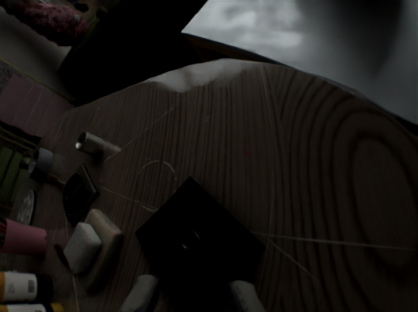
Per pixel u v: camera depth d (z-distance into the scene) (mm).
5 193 1407
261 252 71
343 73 110
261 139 128
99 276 148
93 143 300
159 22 1186
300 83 117
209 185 144
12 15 1934
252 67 168
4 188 1415
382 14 77
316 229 60
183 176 170
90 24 2256
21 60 1950
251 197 109
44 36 2030
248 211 104
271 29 215
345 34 115
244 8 282
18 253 235
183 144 194
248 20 262
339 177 63
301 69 157
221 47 312
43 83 1973
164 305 95
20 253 237
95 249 159
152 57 1542
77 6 1629
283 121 118
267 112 134
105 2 1498
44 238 284
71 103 2237
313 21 158
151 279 61
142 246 138
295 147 100
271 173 106
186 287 87
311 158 86
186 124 206
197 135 185
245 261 74
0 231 268
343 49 115
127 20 1263
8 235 234
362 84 90
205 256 96
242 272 78
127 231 178
